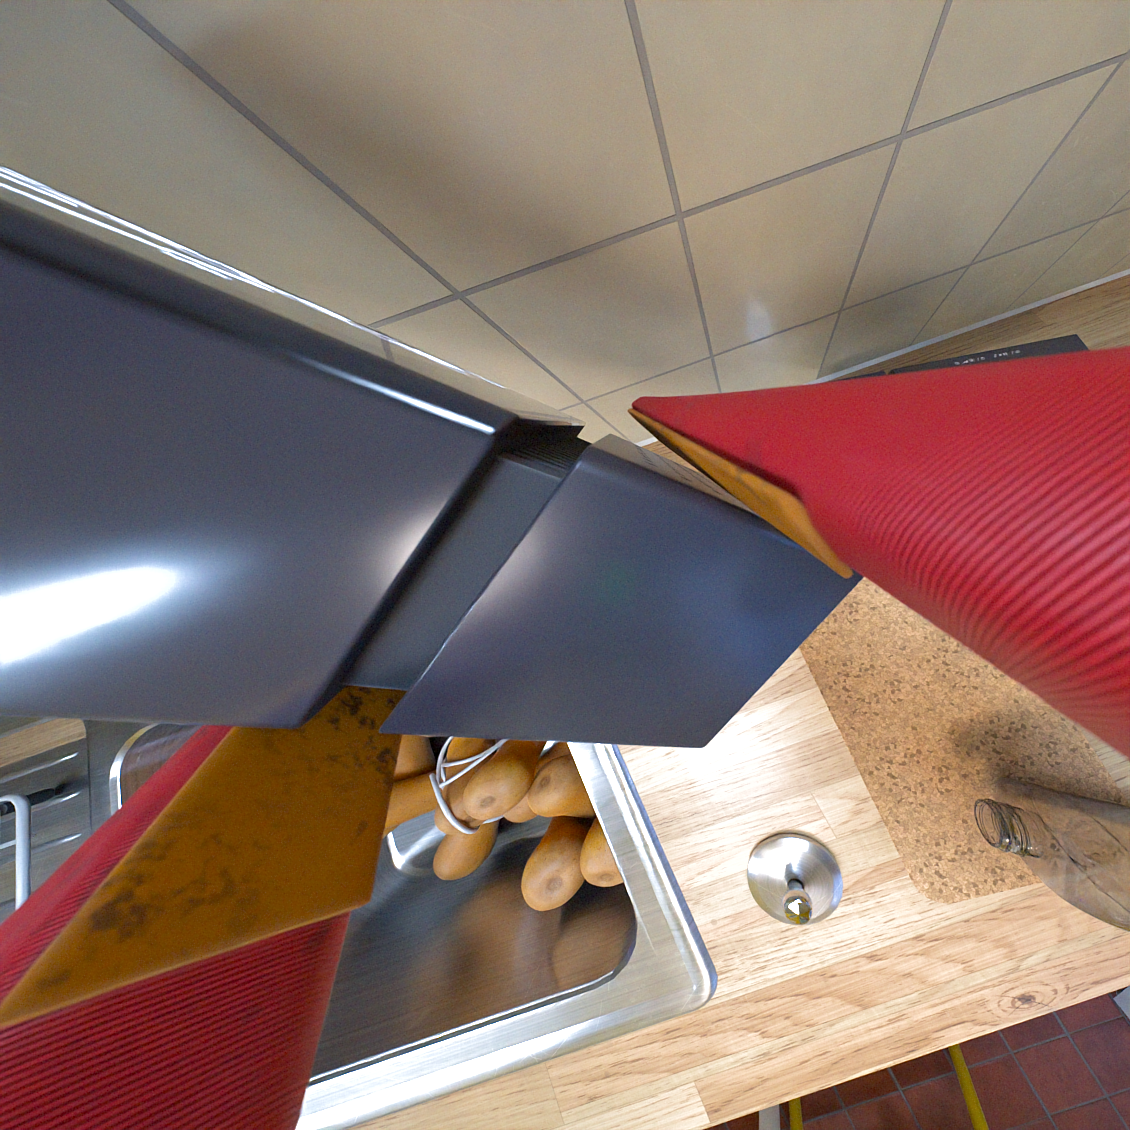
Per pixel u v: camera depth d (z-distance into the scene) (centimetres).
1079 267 28.8
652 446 33.1
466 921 32.4
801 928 23.4
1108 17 11.9
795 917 21.5
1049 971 21.8
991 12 10.7
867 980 22.5
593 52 8.8
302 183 9.3
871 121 12.6
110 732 31.0
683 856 25.0
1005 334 32.6
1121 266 31.3
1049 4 11.0
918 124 13.2
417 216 10.8
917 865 23.3
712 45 9.4
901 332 29.2
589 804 34.9
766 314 21.0
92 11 6.3
